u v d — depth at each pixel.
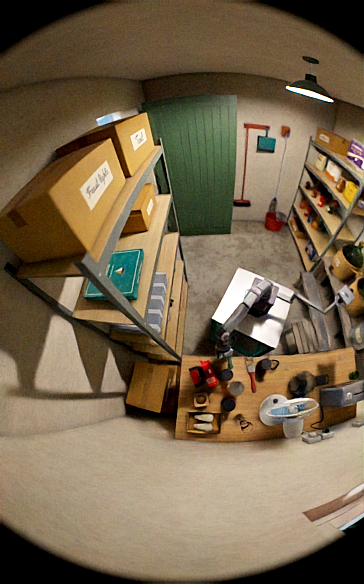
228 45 0.258
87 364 0.877
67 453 0.385
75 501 0.152
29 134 0.350
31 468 0.195
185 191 2.145
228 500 0.244
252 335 1.230
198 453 0.632
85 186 0.376
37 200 0.267
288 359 0.981
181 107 1.181
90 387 0.873
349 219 1.449
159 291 1.138
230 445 0.730
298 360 0.963
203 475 0.414
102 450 0.514
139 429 0.937
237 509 0.194
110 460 0.444
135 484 0.317
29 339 0.514
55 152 0.527
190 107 1.186
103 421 0.934
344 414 0.673
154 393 1.235
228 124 1.321
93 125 0.711
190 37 0.198
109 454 0.494
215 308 2.176
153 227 1.016
